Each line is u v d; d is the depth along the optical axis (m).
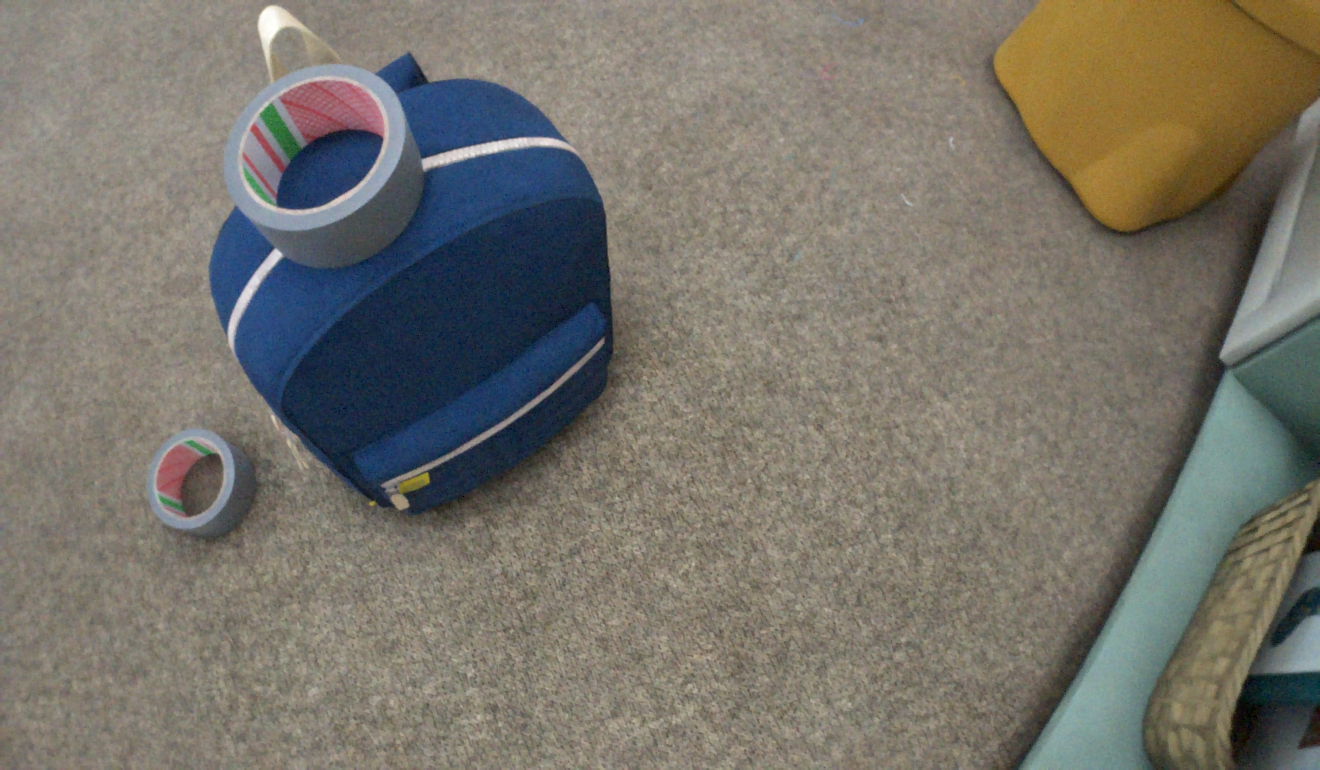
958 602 0.692
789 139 0.871
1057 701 0.656
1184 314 0.810
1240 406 0.664
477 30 0.924
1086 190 0.832
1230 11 0.552
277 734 0.636
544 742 0.644
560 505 0.719
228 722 0.637
